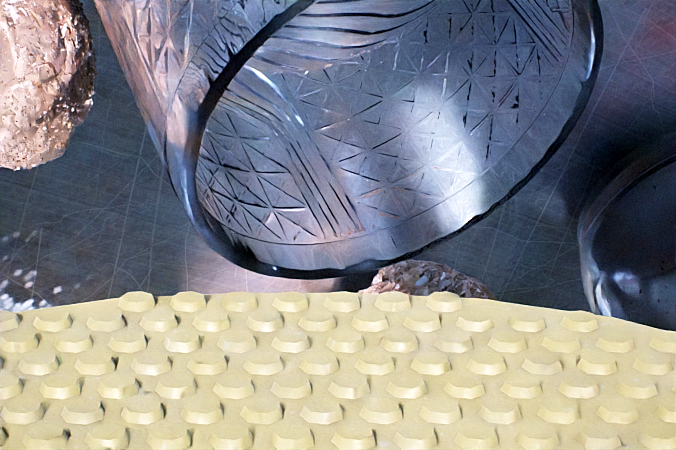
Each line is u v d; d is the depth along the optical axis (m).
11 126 0.352
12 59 0.345
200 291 0.484
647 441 0.118
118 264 0.460
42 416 0.121
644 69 0.491
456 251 0.520
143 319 0.137
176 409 0.122
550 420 0.121
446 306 0.141
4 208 0.426
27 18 0.345
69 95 0.359
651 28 0.478
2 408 0.122
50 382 0.125
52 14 0.352
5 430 0.119
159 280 0.473
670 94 0.505
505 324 0.138
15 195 0.425
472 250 0.523
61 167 0.424
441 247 0.516
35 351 0.132
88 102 0.369
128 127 0.423
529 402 0.124
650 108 0.506
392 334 0.134
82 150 0.422
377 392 0.126
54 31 0.352
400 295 0.142
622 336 0.134
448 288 0.492
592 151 0.510
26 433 0.117
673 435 0.118
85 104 0.367
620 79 0.490
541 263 0.544
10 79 0.347
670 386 0.127
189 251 0.468
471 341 0.134
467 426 0.119
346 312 0.140
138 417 0.120
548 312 0.141
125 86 0.412
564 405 0.122
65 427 0.119
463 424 0.121
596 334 0.136
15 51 0.345
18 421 0.120
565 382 0.126
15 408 0.121
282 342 0.132
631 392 0.125
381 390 0.126
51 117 0.357
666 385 0.127
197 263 0.474
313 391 0.126
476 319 0.137
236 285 0.488
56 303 0.462
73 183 0.430
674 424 0.121
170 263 0.469
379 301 0.141
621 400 0.123
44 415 0.121
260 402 0.122
